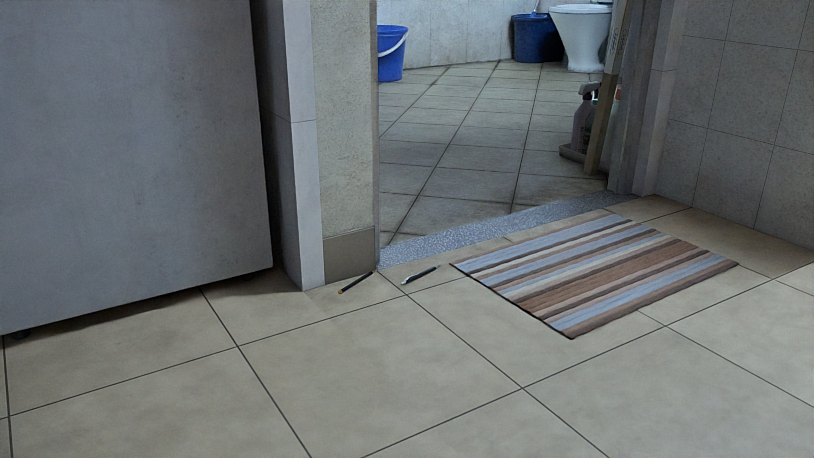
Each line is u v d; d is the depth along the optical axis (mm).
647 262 1616
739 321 1369
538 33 4330
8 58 1094
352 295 1467
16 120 1132
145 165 1277
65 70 1145
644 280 1525
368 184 1487
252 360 1235
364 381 1177
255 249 1473
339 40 1324
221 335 1315
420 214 1914
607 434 1050
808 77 1608
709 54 1819
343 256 1510
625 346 1282
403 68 4162
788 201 1716
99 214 1263
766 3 1657
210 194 1369
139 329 1334
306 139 1353
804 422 1078
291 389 1155
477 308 1416
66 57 1139
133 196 1285
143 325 1349
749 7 1696
